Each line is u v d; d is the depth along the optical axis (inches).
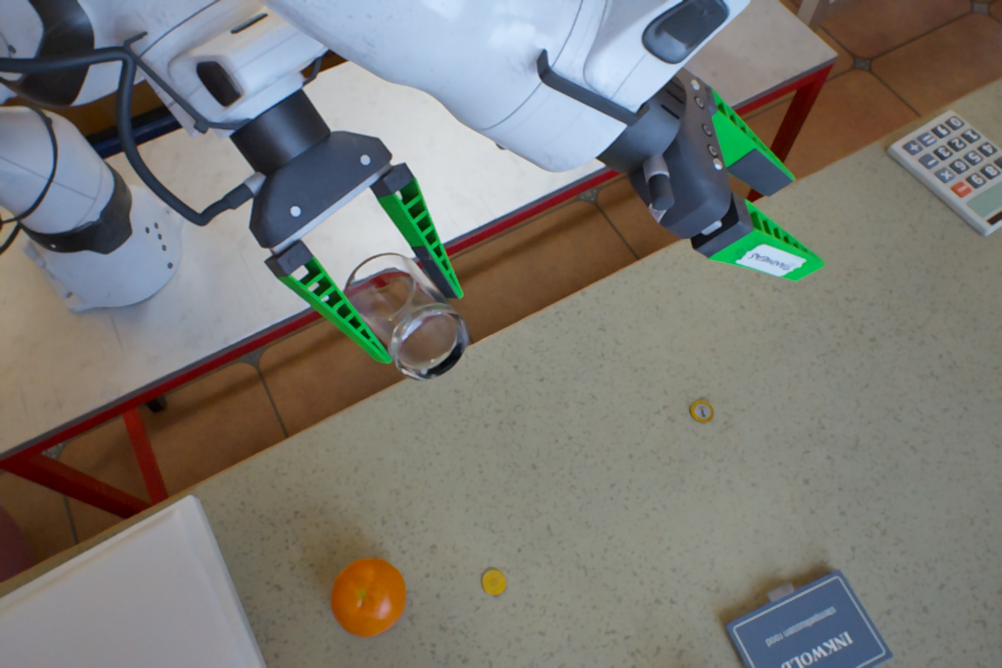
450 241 36.35
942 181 31.30
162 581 24.13
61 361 33.48
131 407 33.85
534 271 64.86
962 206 30.75
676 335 28.77
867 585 24.28
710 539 25.08
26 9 14.25
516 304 63.32
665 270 30.19
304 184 16.34
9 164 26.42
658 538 25.14
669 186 12.74
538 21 10.25
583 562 24.82
